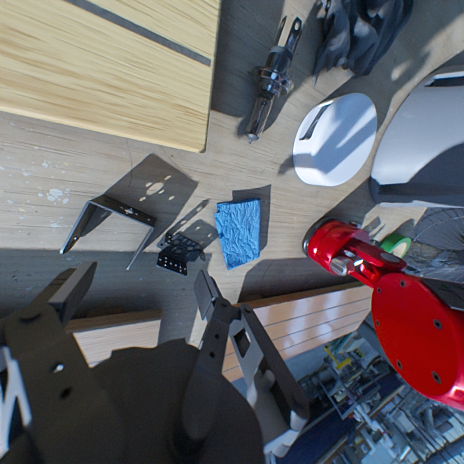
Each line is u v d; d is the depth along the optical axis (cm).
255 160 17.9
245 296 27.4
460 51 22.4
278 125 17.1
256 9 12.6
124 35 8.3
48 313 5.9
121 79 8.9
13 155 11.1
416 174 22.0
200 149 11.9
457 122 18.2
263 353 7.9
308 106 17.5
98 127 9.4
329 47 14.2
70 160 12.2
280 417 6.2
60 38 7.6
